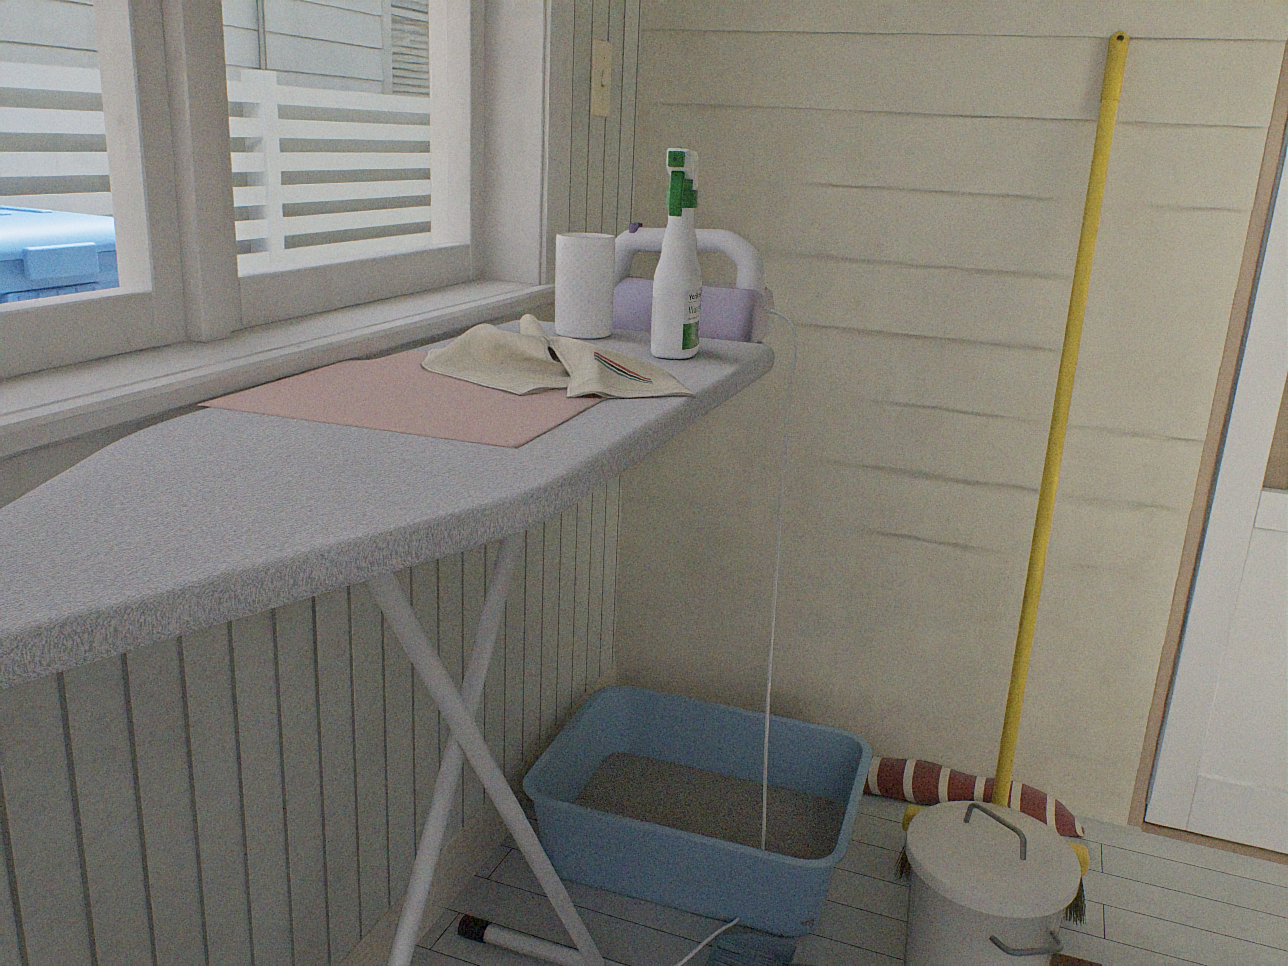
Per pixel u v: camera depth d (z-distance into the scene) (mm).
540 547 1757
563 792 1795
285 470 770
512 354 1110
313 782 1254
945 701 1954
